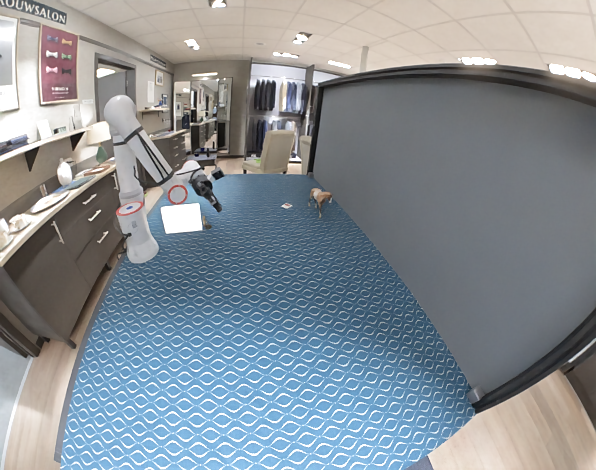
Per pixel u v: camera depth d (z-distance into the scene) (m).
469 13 0.503
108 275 1.447
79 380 0.285
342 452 0.281
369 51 2.203
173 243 0.825
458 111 0.399
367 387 0.418
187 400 0.352
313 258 0.835
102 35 0.878
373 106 0.812
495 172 0.336
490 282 0.374
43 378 0.537
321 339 0.540
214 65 3.481
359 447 0.287
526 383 0.183
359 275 0.773
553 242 0.195
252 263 0.778
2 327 0.388
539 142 0.191
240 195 1.280
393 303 0.661
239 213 1.085
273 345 0.515
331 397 0.399
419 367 0.451
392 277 0.775
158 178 0.627
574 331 0.113
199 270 0.716
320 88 1.302
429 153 0.564
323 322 0.589
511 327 0.288
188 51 2.533
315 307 0.635
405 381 0.421
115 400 0.290
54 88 0.655
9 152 0.383
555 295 0.181
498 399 0.240
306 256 0.842
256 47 2.690
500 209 0.339
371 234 0.977
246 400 0.380
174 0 0.875
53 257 0.742
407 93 0.583
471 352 0.399
